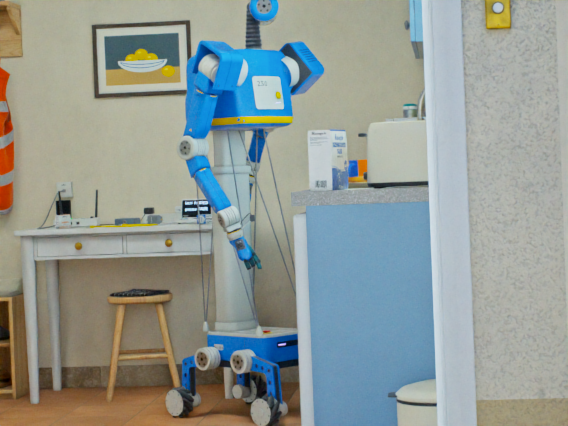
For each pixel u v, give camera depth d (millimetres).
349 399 4435
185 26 7231
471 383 2751
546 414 2753
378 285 4419
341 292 4430
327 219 4429
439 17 2742
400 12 7138
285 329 6250
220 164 6276
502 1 2729
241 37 7216
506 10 2729
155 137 7270
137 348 7304
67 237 6828
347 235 4424
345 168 4557
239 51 6102
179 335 7282
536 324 2750
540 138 2741
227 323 6267
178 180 7264
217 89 5982
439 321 2812
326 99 7183
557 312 2746
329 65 7178
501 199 2751
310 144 4460
